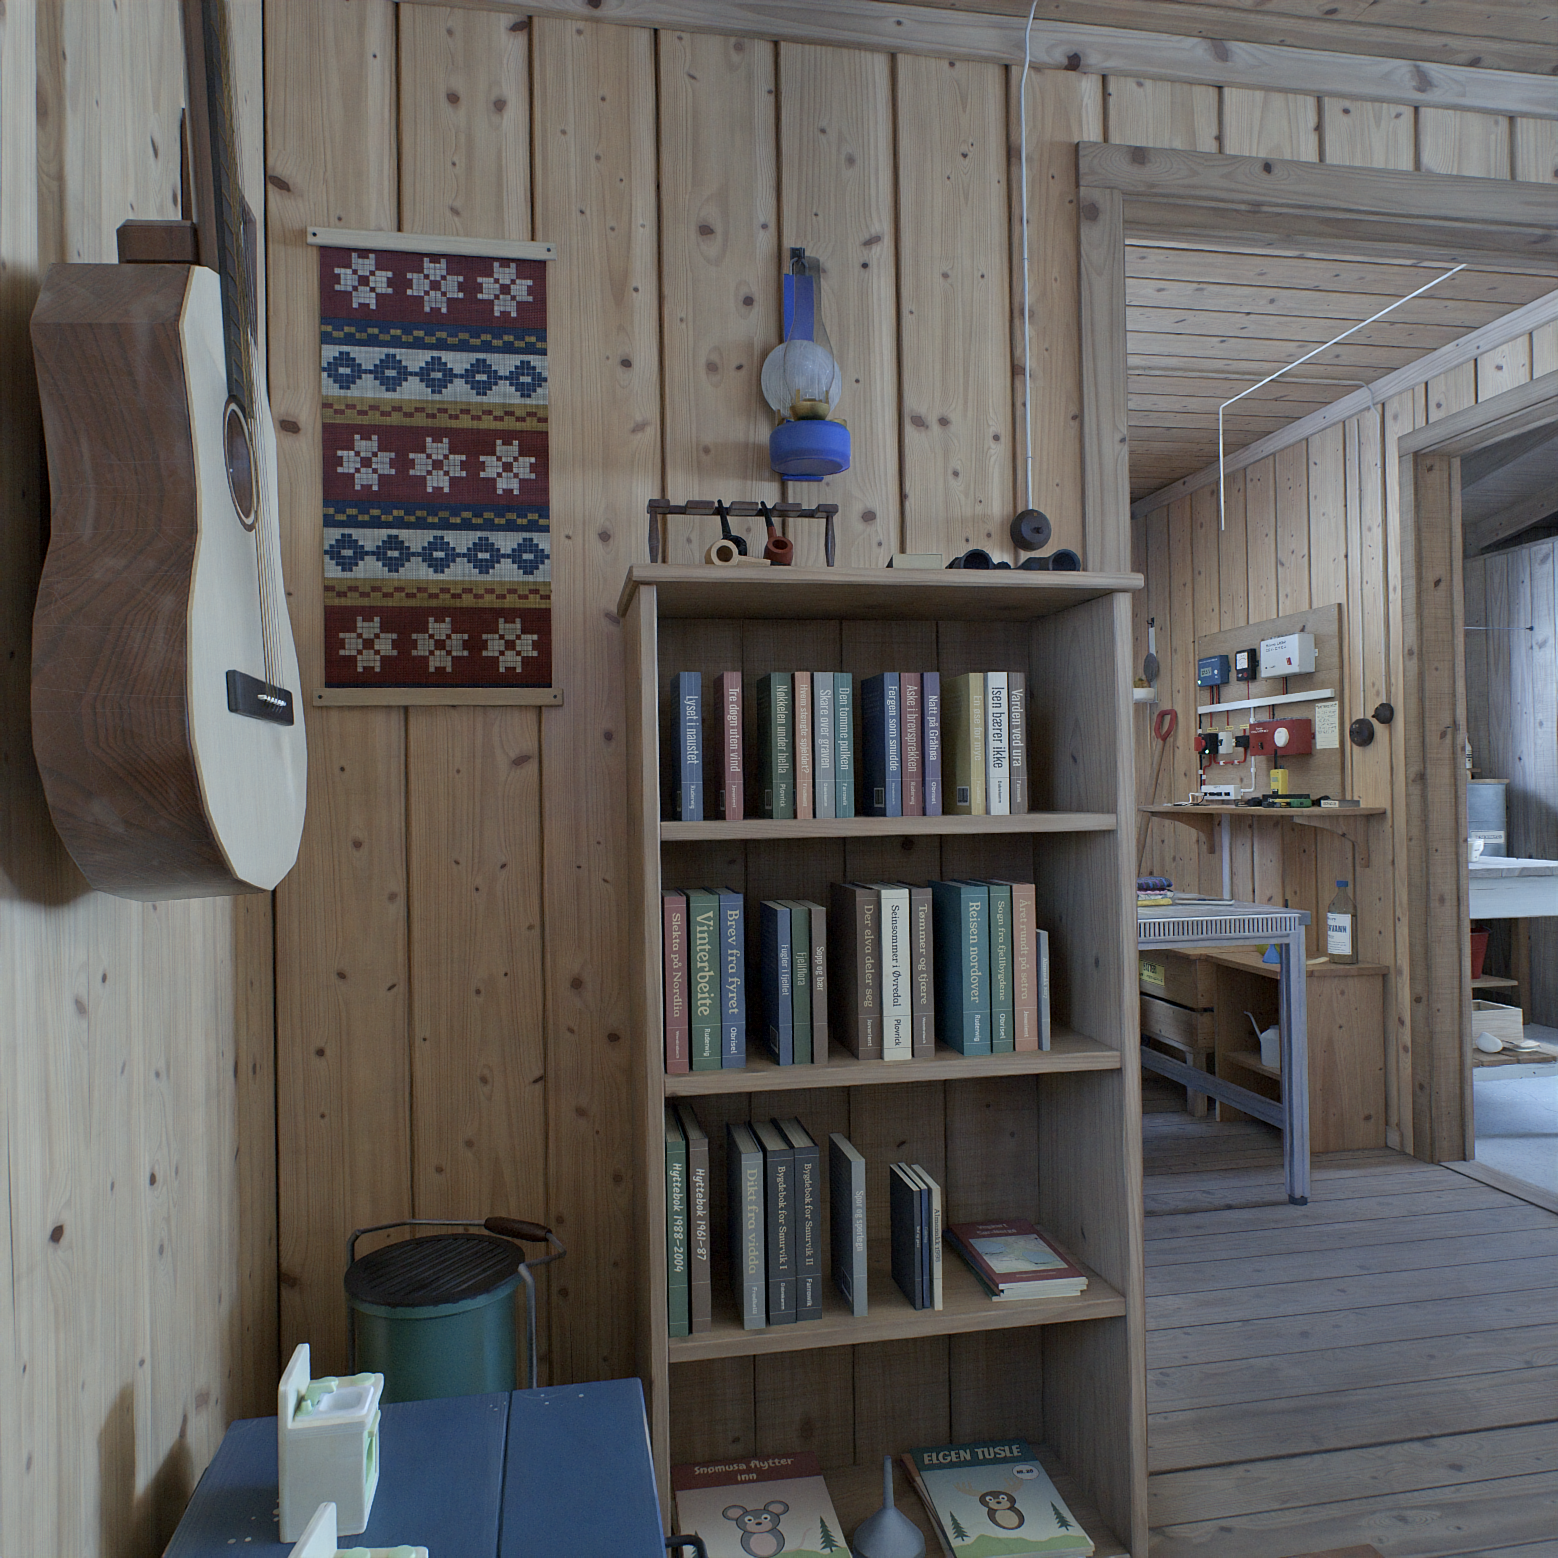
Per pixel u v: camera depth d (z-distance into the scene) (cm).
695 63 170.7
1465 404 311.4
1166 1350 221.4
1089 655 156.9
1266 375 336.9
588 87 167.9
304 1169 159.0
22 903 84.3
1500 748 528.2
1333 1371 212.5
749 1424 166.9
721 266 171.1
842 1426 169.3
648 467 169.0
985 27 176.8
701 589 143.9
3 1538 80.1
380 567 161.6
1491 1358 216.3
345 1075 160.1
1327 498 367.3
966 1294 151.1
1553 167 197.2
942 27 175.6
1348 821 349.5
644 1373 146.4
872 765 153.8
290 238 160.2
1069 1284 150.3
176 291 81.5
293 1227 158.6
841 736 147.3
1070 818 148.7
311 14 161.1
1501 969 529.5
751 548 171.3
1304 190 186.8
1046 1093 172.8
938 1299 146.8
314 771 159.9
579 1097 165.8
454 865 163.1
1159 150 182.2
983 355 178.3
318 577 160.3
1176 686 458.1
